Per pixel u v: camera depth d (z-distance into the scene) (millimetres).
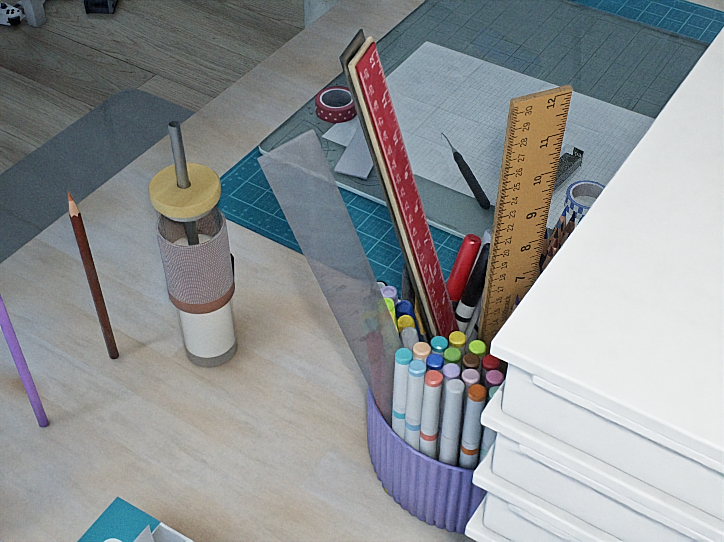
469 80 1070
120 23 2577
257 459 736
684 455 233
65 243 901
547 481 270
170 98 2341
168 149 998
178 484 721
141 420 762
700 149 296
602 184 947
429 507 666
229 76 2406
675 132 302
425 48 1114
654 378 234
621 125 1013
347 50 523
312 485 721
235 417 764
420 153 981
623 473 249
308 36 1147
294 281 867
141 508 707
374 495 715
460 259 693
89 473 728
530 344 242
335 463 734
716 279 257
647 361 238
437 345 605
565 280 257
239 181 958
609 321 247
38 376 792
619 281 257
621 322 247
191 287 727
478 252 695
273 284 864
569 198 909
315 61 1111
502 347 241
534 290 255
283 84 1079
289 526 697
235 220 919
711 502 237
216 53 2478
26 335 823
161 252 718
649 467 242
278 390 782
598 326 246
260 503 710
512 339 243
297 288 861
